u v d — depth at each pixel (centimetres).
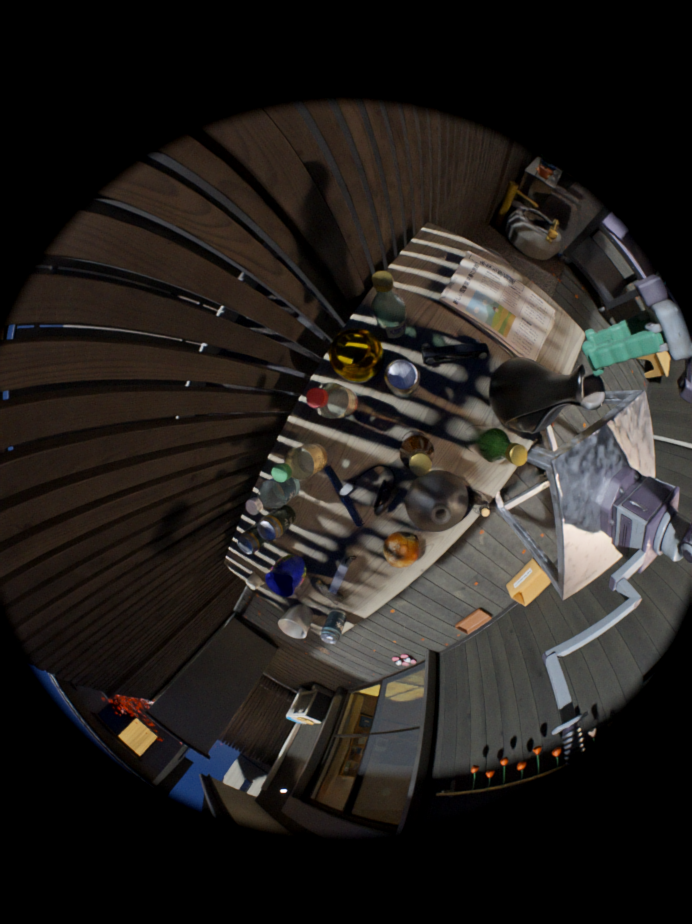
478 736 55.0
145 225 40.5
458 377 44.7
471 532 138.7
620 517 26.4
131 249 6.8
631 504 23.1
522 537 82.8
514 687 72.2
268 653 218.7
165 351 20.1
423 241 36.4
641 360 52.7
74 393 11.0
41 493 9.1
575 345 31.5
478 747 45.5
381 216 28.3
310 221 18.9
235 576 132.1
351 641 195.0
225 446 47.5
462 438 47.6
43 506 9.4
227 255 16.9
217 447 44.9
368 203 23.9
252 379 41.3
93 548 20.3
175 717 78.8
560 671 14.7
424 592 158.8
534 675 66.9
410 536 53.5
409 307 43.4
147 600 43.0
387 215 28.8
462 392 45.3
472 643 145.0
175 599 62.2
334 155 9.2
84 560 18.8
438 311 41.8
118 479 22.7
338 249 28.1
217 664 167.6
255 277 23.9
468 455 48.1
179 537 48.2
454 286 36.6
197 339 23.6
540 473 116.0
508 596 139.8
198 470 43.1
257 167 6.6
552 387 21.0
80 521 16.7
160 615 54.5
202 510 53.3
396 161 13.2
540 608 107.1
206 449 41.6
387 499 50.6
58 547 12.8
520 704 55.7
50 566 10.3
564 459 37.6
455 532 52.9
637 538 18.8
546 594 110.6
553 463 38.9
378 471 54.8
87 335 62.7
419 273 40.0
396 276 41.7
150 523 34.7
